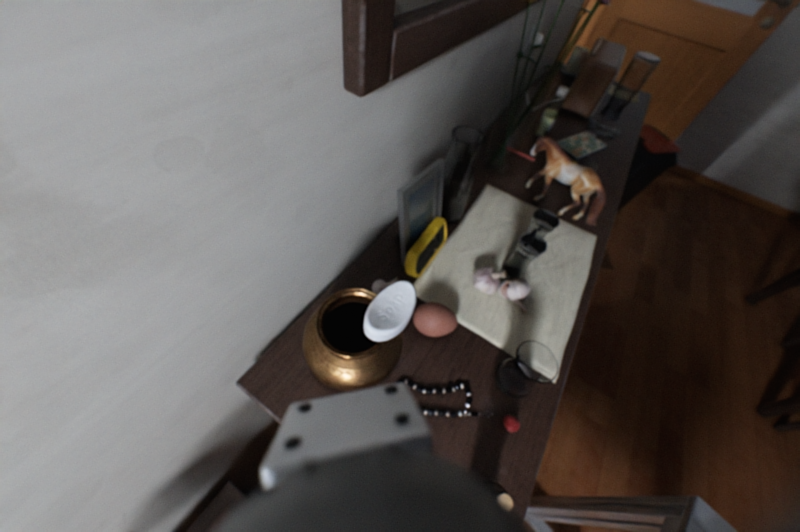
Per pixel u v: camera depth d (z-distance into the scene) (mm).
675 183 2501
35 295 222
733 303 1803
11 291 209
